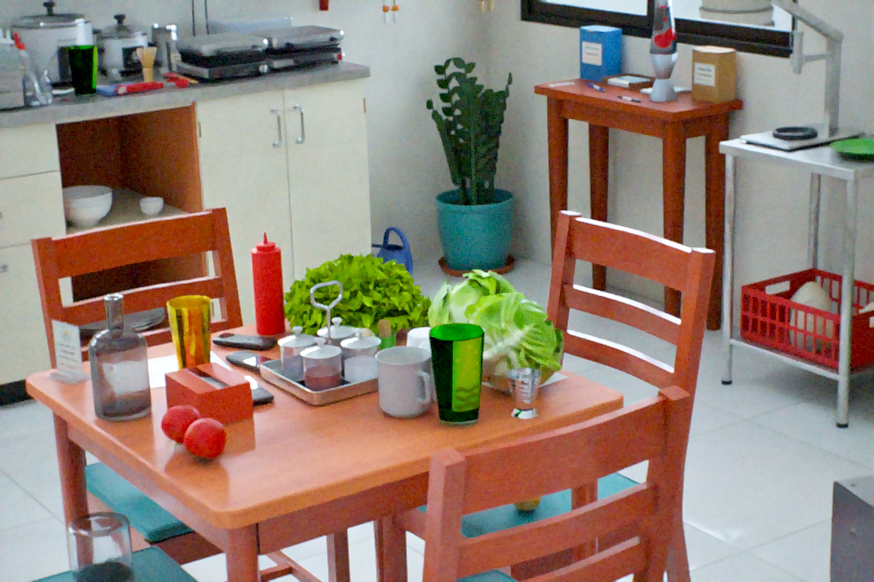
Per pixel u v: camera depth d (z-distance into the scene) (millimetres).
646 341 5295
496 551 2155
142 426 2611
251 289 5224
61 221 4807
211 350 2967
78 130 5403
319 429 2574
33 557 3896
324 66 5302
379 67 6024
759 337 4778
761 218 5218
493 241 6024
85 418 2654
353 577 3742
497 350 2623
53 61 5038
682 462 3020
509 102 6211
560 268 3254
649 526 2331
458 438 2520
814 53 4661
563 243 3245
